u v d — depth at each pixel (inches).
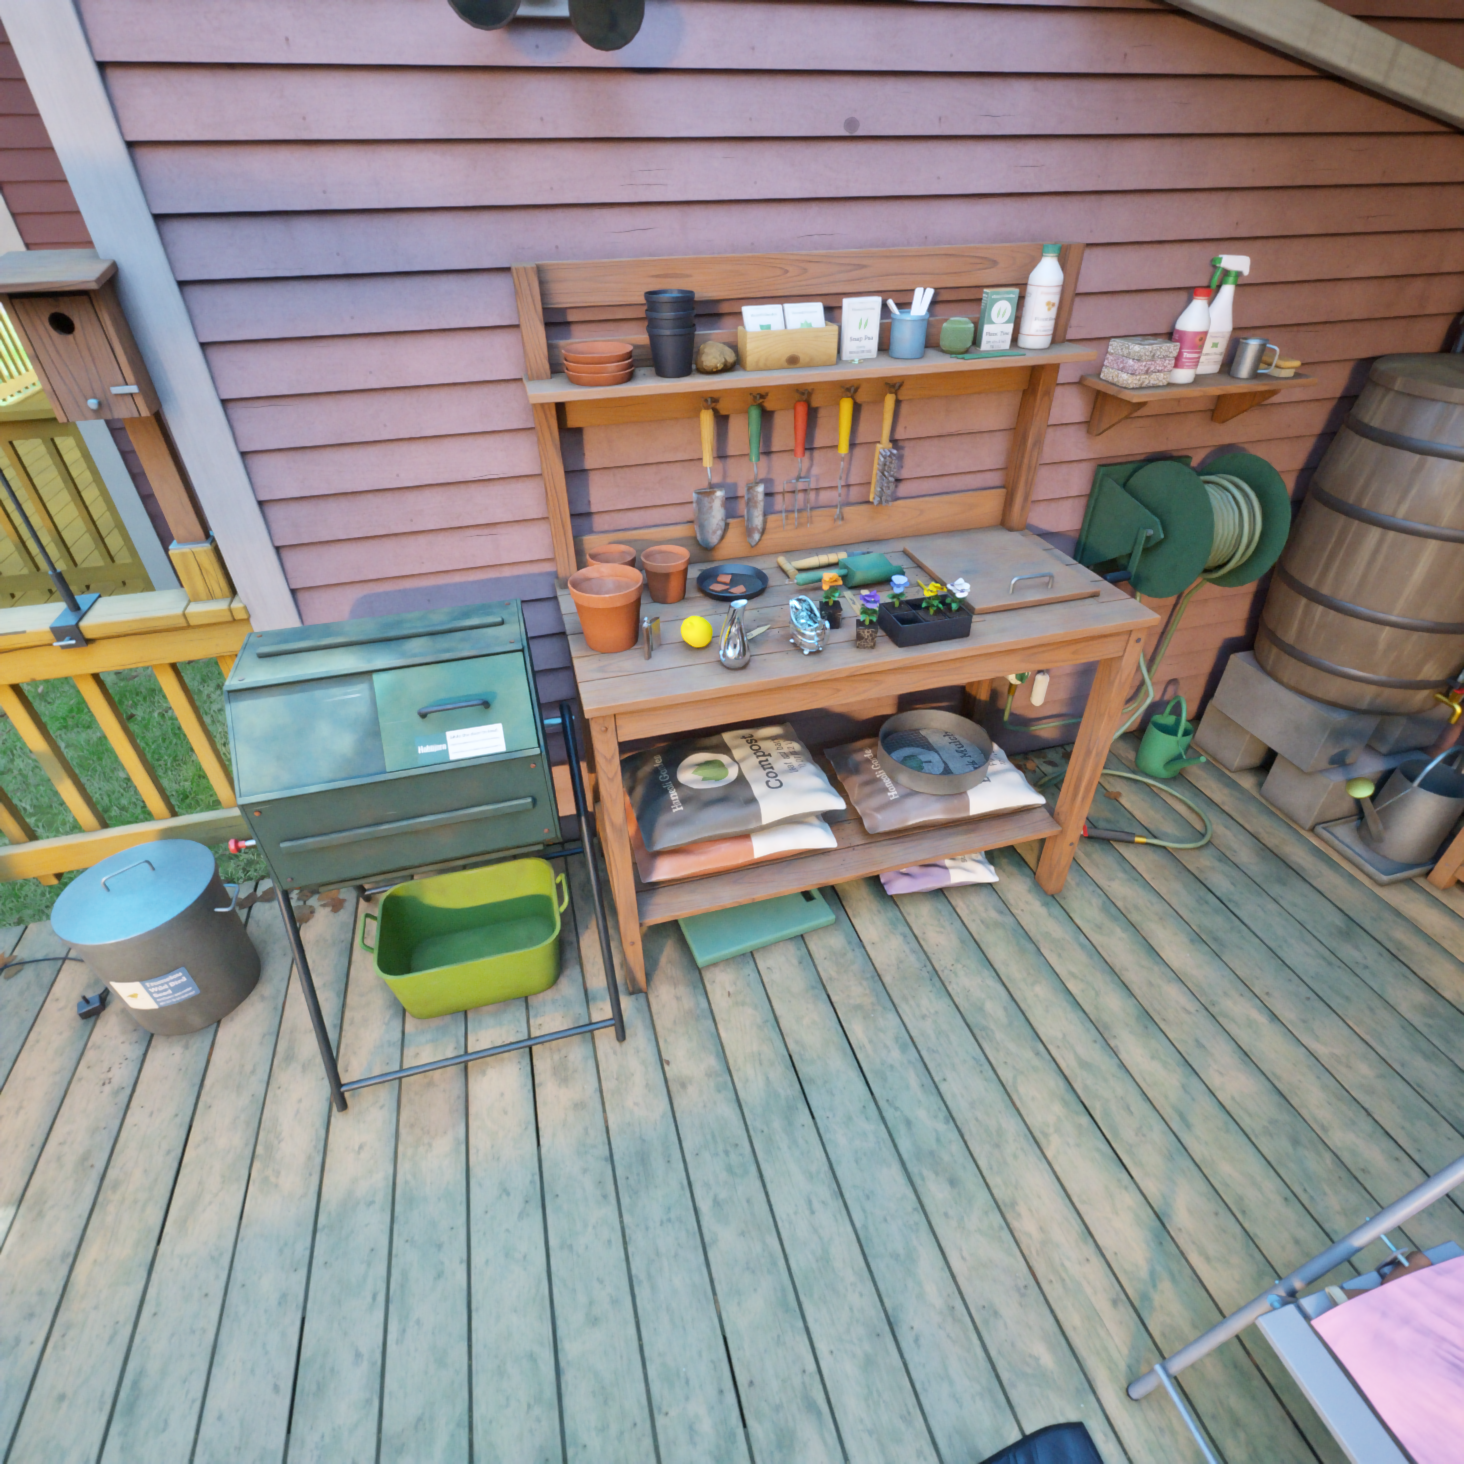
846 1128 67.94
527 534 74.68
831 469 79.17
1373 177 77.19
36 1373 54.81
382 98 54.84
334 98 54.18
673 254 64.70
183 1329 56.70
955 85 63.74
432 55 54.12
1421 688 85.60
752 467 76.97
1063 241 70.53
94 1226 62.24
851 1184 64.24
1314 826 96.64
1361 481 80.35
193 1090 71.26
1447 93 71.03
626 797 84.51
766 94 60.63
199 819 81.97
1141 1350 55.18
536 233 61.59
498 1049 71.47
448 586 75.40
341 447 66.46
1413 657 83.45
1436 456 74.72
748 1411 52.69
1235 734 104.35
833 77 61.30
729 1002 78.13
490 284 62.74
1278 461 93.86
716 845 76.92
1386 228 80.57
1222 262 74.79
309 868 57.48
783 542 79.74
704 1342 55.80
